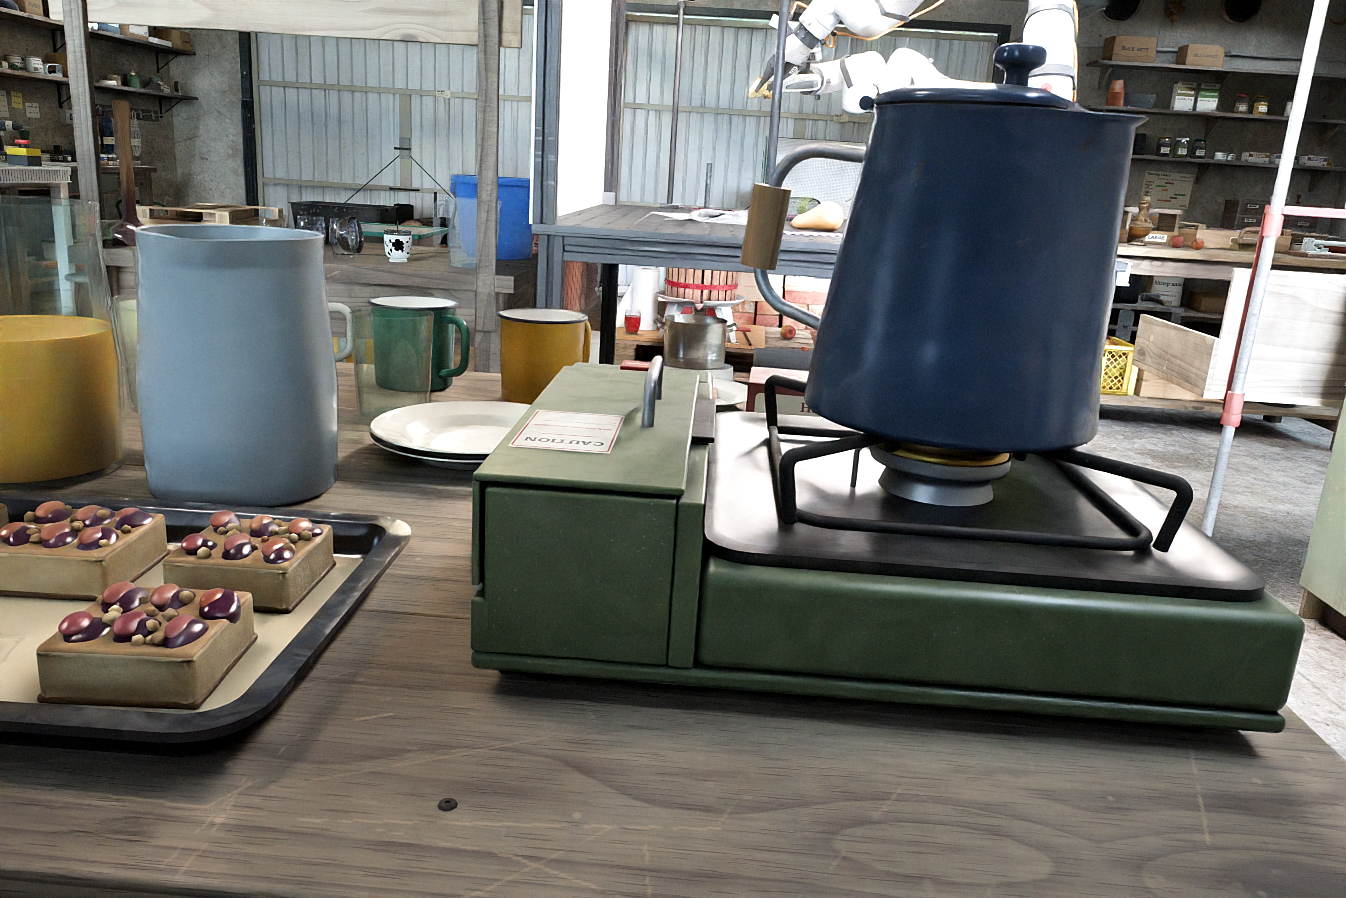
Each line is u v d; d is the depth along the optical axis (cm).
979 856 33.7
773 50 733.0
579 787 36.1
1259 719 40.2
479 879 31.1
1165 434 435.1
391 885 30.6
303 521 50.9
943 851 33.9
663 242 185.7
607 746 38.7
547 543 39.7
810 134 747.1
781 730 40.6
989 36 718.3
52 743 35.8
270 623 46.0
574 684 43.2
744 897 31.1
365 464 71.8
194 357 57.6
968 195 43.3
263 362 58.9
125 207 215.3
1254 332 235.7
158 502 55.5
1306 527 319.1
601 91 283.9
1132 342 549.1
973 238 43.3
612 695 42.5
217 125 761.0
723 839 33.8
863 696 40.8
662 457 43.1
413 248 251.0
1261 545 299.3
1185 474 372.7
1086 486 52.6
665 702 42.2
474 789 35.6
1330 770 40.3
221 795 34.4
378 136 761.5
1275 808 37.5
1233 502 341.2
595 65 265.5
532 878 31.3
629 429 47.4
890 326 45.2
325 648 44.9
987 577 40.4
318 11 195.0
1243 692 39.9
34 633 43.7
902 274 44.8
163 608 41.5
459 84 750.5
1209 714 40.3
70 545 47.4
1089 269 44.5
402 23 194.8
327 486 64.9
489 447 74.2
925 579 40.5
